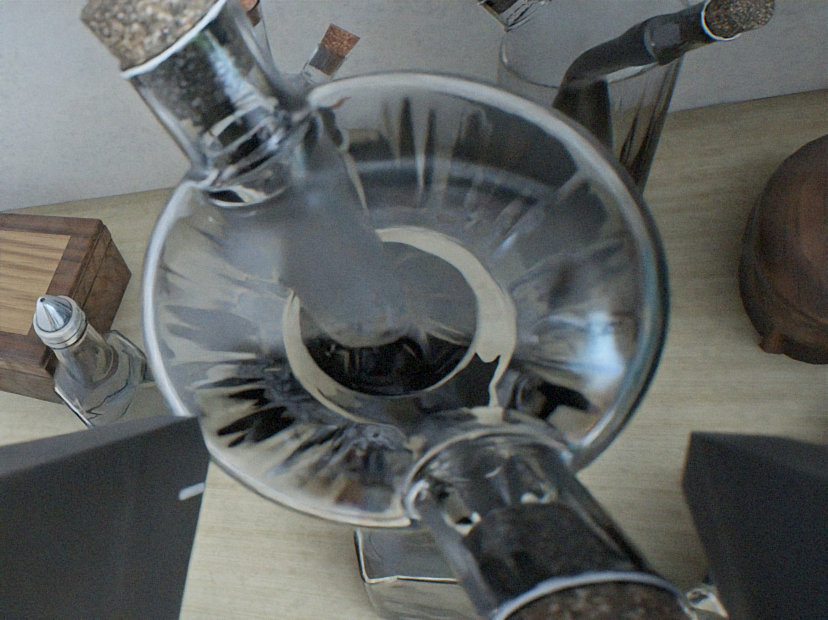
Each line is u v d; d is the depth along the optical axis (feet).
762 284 1.345
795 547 0.217
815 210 1.318
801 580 0.215
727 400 1.365
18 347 1.777
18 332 1.799
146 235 2.117
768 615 0.240
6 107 2.042
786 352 1.362
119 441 0.289
